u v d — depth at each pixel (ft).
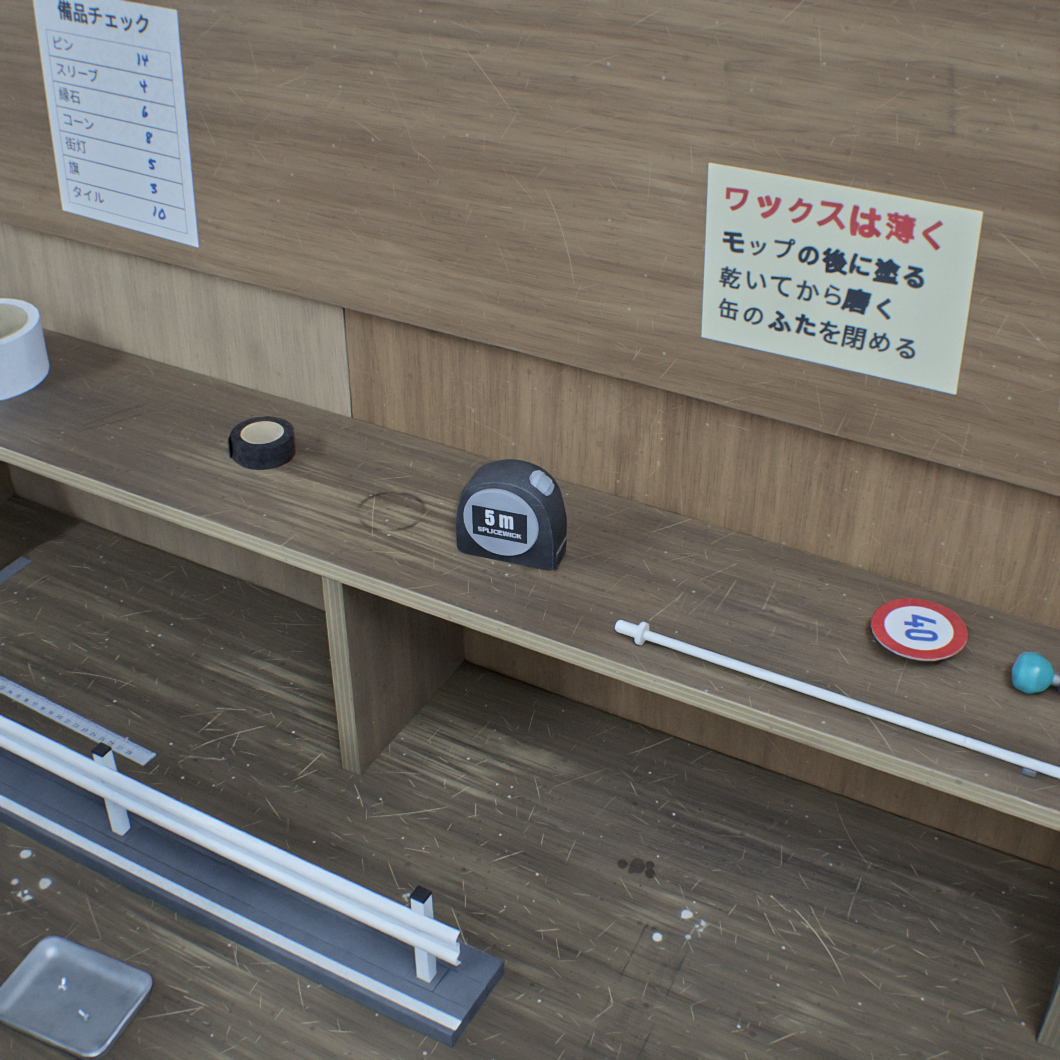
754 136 2.791
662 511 3.435
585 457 3.490
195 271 3.812
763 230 2.886
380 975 3.130
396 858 3.471
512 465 3.195
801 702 2.883
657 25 2.766
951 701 2.881
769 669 2.966
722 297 3.014
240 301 3.787
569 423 3.460
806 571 3.240
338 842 3.513
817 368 2.994
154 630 4.183
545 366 3.406
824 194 2.780
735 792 3.650
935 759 2.745
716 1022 3.078
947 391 2.869
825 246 2.837
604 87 2.894
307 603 4.305
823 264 2.860
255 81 3.318
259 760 3.746
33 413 3.822
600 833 3.539
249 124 3.395
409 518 3.413
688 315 3.082
